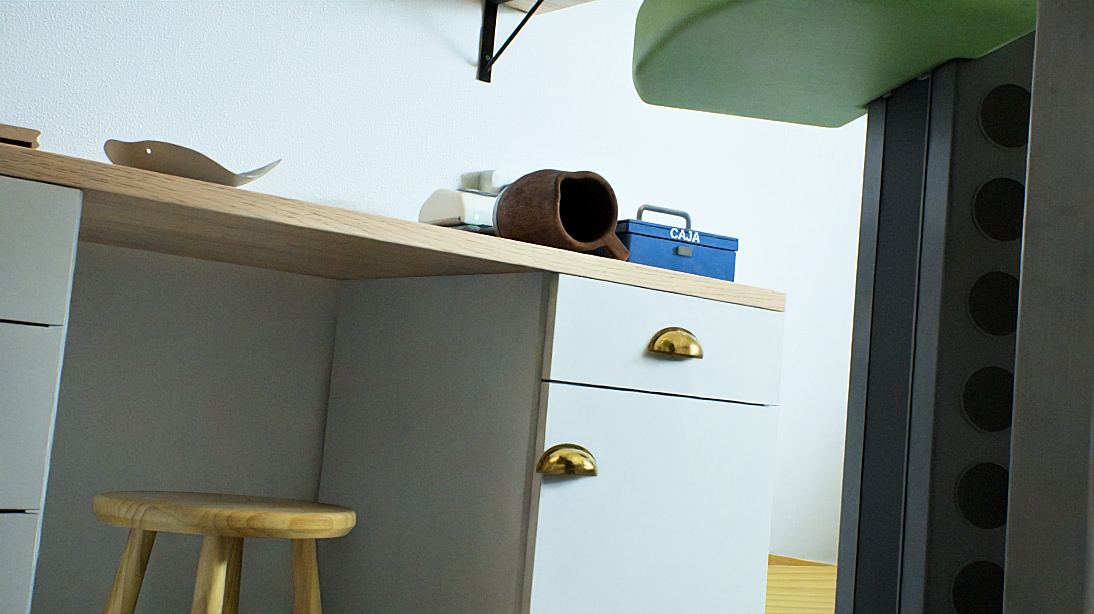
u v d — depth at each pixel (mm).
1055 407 617
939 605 1454
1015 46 1517
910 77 1588
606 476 1938
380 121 2348
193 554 2130
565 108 2602
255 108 2205
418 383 2078
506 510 1893
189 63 2138
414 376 2088
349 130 2310
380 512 2108
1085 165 620
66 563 2011
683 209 2791
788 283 2983
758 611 2125
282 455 2225
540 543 1863
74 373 2021
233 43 2183
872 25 1408
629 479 1965
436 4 2424
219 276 2162
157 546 2095
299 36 2256
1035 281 631
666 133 2764
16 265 1442
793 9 1377
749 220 2910
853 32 1436
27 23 1989
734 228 2882
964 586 1461
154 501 1721
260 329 2204
